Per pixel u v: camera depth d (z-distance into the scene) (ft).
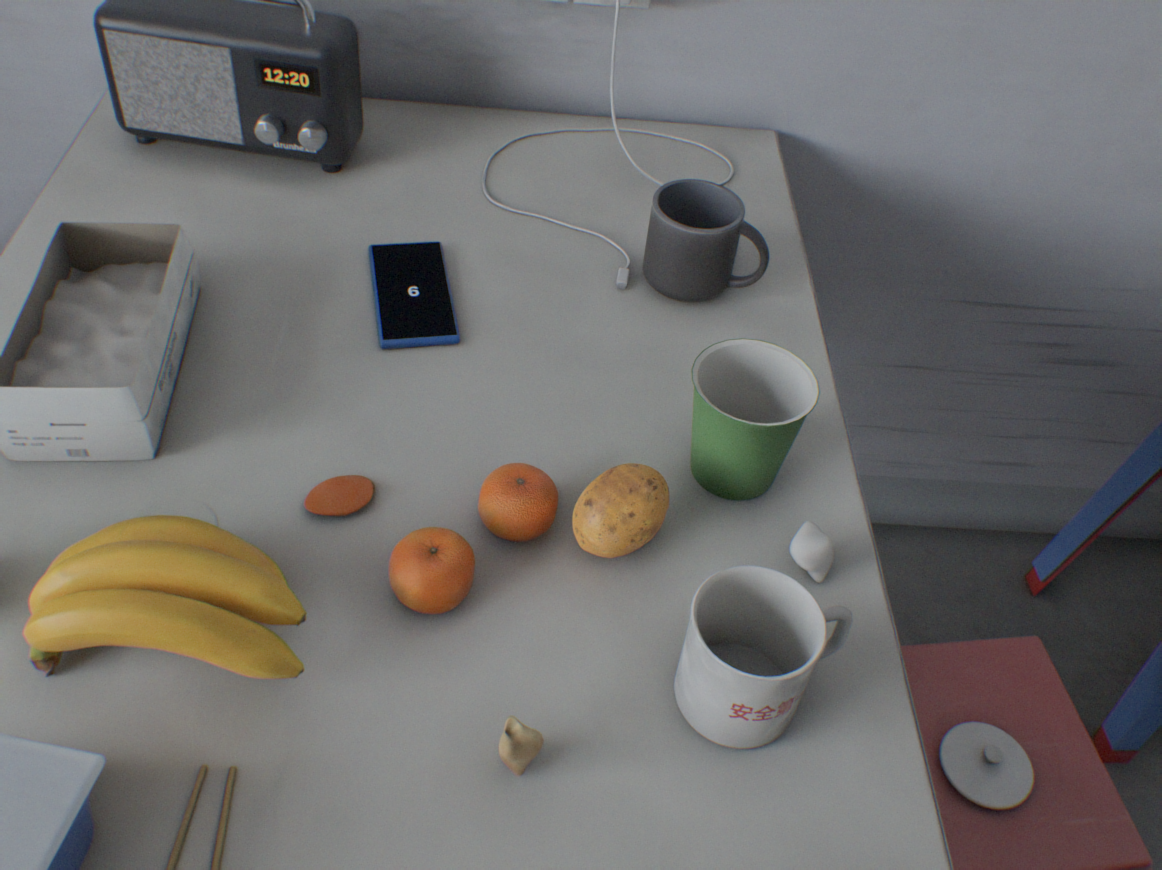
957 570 6.013
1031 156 4.544
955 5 4.092
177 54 3.608
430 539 2.583
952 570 6.010
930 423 5.646
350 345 3.264
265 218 3.680
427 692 2.457
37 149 4.512
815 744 2.451
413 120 4.219
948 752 3.494
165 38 3.582
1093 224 4.783
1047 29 4.158
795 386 2.904
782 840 2.284
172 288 3.074
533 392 3.189
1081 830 3.386
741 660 2.573
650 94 4.344
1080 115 4.412
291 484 2.857
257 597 2.331
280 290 3.417
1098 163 4.568
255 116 3.738
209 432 2.962
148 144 3.936
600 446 3.056
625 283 3.570
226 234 3.598
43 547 2.645
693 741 2.429
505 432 3.062
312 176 3.884
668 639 2.617
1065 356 5.324
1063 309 5.117
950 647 3.836
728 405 3.039
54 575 2.294
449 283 3.481
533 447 3.030
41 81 4.300
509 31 4.159
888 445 5.760
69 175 3.756
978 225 4.785
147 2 3.624
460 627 2.588
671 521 2.883
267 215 3.693
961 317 5.150
